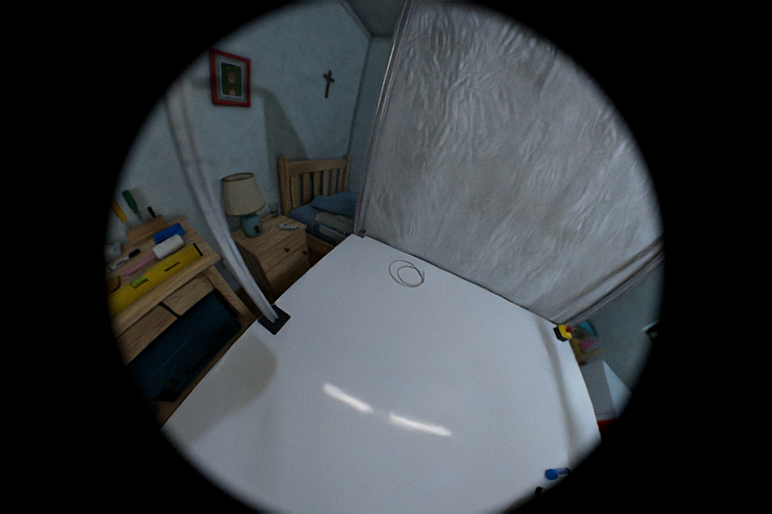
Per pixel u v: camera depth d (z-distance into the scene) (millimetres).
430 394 261
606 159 157
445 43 171
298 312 332
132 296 130
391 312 405
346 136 1290
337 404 214
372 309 398
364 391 244
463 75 214
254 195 594
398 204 528
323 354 279
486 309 501
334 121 1031
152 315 179
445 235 541
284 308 327
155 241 245
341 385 243
